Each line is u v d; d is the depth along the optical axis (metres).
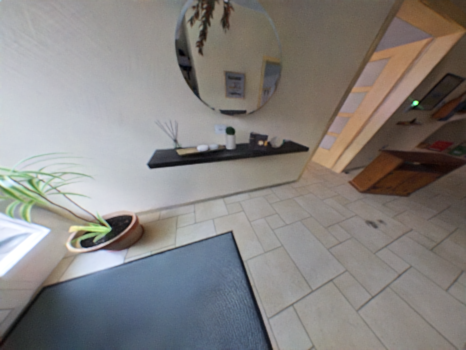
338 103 1.091
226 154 0.802
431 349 0.610
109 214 0.982
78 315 0.659
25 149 0.620
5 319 0.610
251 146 0.904
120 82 0.568
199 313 0.681
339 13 0.658
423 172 1.370
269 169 1.441
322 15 0.640
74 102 0.564
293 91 0.875
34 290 0.732
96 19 0.442
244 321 0.662
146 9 0.461
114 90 0.580
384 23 0.756
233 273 0.847
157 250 0.963
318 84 0.901
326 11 0.635
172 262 0.891
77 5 0.414
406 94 1.328
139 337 0.605
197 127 0.827
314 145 1.406
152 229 1.118
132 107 0.644
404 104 1.433
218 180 1.275
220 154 0.798
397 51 1.314
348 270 0.894
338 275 0.866
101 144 0.713
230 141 0.843
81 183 0.830
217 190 1.389
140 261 0.889
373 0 0.667
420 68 1.213
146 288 0.763
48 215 0.881
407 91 1.317
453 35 1.035
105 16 0.444
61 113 0.574
